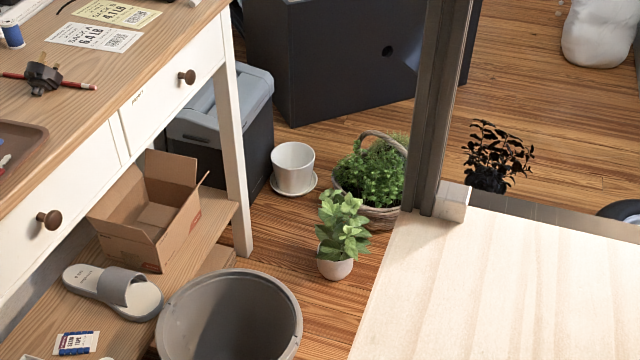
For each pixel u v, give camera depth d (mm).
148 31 1047
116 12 1100
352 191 1767
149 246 1308
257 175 1843
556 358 450
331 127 2172
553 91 2366
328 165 2008
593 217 569
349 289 1612
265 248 1722
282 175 1836
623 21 2312
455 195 547
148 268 1366
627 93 2359
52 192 831
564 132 2160
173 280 1354
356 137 2128
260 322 1348
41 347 1220
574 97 2335
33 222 808
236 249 1684
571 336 465
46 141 790
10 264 783
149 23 1070
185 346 1283
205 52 1176
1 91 899
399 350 454
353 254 1482
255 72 1756
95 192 928
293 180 1842
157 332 1158
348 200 1510
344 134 2140
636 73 2473
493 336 464
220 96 1343
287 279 1637
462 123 2197
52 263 1395
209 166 1651
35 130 807
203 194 1573
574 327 471
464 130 2164
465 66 2327
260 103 1718
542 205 581
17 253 791
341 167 1762
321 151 2065
